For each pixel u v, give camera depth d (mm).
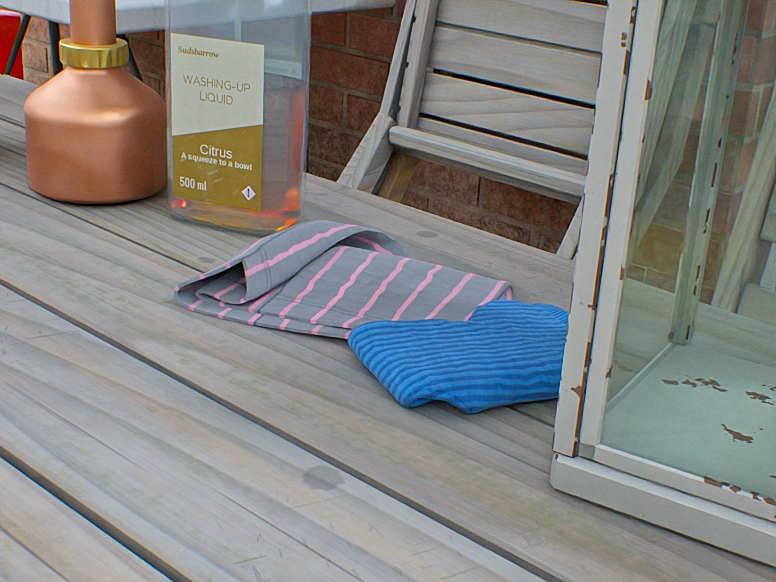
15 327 572
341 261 633
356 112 2131
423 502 446
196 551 406
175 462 461
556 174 1546
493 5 1638
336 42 2124
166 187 805
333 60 2139
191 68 692
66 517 421
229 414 501
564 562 412
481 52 1658
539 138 1604
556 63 1577
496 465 473
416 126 1747
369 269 626
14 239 689
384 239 667
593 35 1536
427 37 1704
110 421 489
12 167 830
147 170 760
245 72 678
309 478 456
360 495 446
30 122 744
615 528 434
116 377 528
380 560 407
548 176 1552
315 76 2182
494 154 1616
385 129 1731
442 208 2044
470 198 1994
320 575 397
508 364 520
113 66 745
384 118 1738
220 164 706
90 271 648
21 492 434
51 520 418
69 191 744
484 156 1619
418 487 454
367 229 656
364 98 2112
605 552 419
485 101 1660
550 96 1688
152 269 656
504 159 1600
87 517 433
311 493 445
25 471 460
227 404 517
